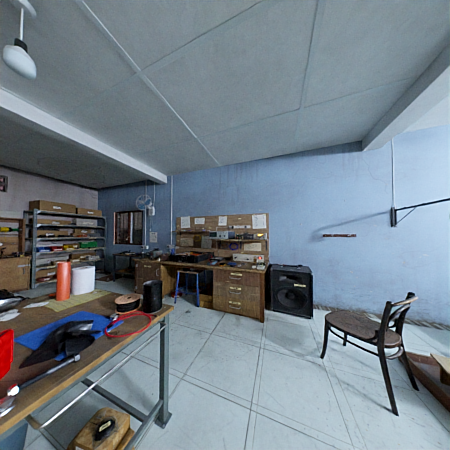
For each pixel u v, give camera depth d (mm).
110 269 3805
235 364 1144
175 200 3073
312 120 1613
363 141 1913
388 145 1849
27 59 785
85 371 452
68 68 1111
